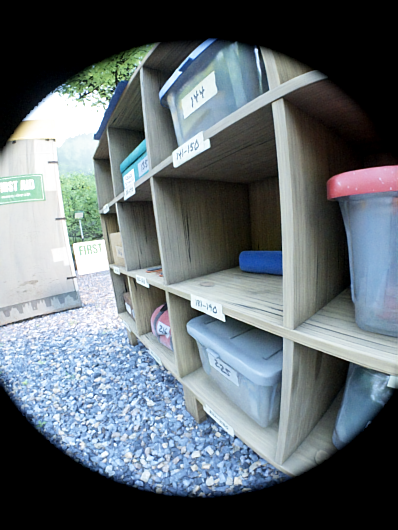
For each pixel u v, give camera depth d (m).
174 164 0.448
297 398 0.332
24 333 1.600
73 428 0.695
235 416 0.505
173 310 0.635
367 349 0.217
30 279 1.857
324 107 0.247
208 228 0.688
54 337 1.497
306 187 0.275
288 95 0.224
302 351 0.317
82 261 1.850
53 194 1.909
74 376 1.027
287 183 0.254
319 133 0.294
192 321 0.640
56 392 0.906
